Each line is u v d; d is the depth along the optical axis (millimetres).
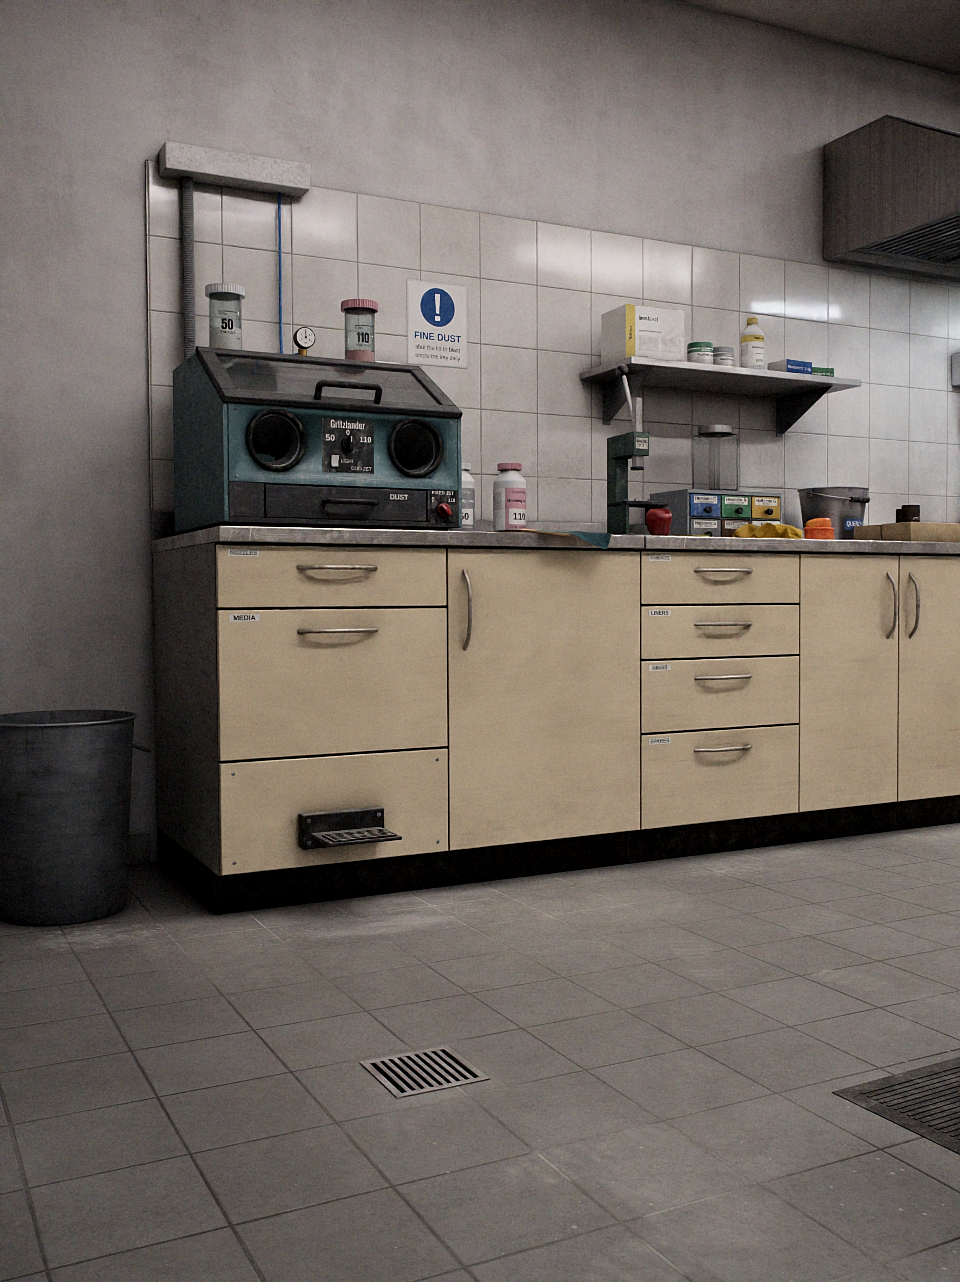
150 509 3261
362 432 2860
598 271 3873
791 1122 1638
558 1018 2049
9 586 3110
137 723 3266
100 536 3209
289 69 3405
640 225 3952
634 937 2536
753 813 3337
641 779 3166
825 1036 1958
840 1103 1699
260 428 2805
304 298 3435
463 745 2926
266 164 3292
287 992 2192
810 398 4079
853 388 4375
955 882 3007
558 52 3795
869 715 3521
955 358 4576
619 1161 1527
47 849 2630
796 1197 1433
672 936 2541
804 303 4261
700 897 2871
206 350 2913
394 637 2836
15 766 2617
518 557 2980
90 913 2683
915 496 4529
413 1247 1327
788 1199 1428
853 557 3476
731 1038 1951
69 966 2356
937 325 4555
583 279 3849
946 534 3724
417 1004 2124
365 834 2664
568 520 3849
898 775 3581
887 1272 1273
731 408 4129
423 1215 1396
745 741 3317
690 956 2399
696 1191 1449
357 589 2791
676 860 3277
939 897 2858
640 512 3973
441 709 2897
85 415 3183
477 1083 1776
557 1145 1573
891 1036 1956
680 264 4017
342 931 2594
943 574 3640
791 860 3269
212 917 2714
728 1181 1473
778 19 4124
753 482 4181
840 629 3461
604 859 3203
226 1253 1317
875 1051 1892
